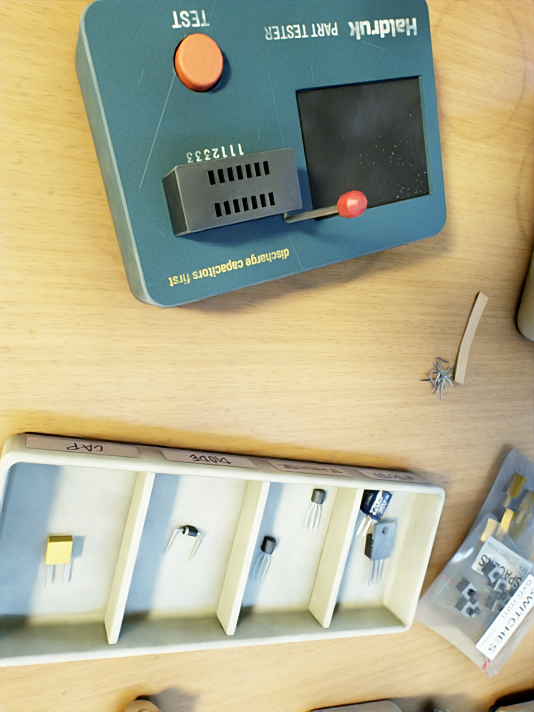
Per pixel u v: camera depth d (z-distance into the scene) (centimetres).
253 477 13.2
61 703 13.5
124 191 10.2
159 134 10.3
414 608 16.5
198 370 13.8
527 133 17.8
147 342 13.1
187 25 10.3
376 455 17.0
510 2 16.6
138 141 10.2
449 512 18.9
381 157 12.8
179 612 14.2
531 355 19.6
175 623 13.8
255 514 13.7
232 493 14.4
